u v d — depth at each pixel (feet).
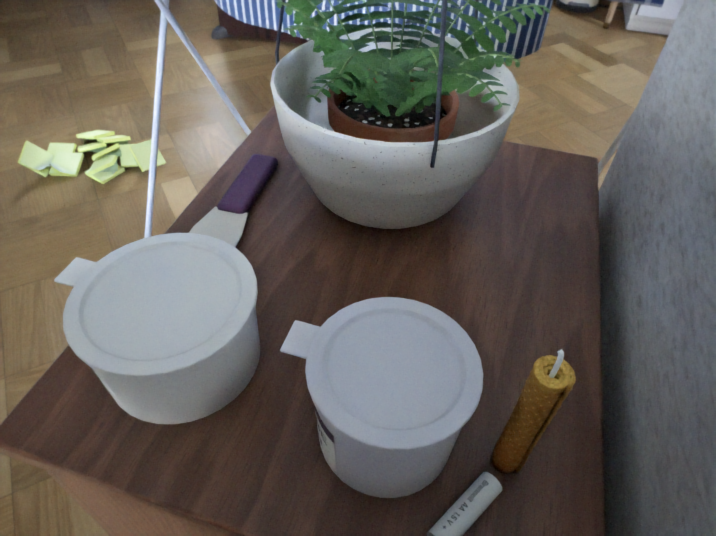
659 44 7.326
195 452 1.046
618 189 1.741
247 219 1.544
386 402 0.857
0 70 6.333
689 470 0.869
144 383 0.951
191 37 7.129
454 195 1.363
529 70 6.663
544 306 1.335
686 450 0.894
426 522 0.963
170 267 1.103
